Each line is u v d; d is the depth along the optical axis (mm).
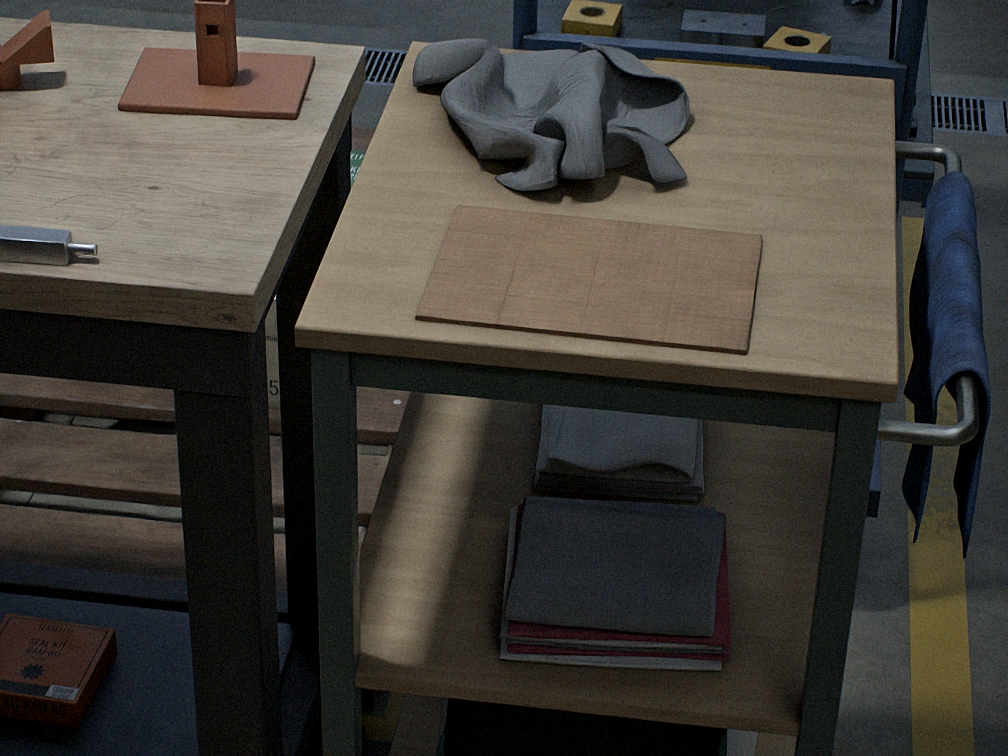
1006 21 4264
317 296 1740
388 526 2075
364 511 2677
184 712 2292
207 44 2004
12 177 1891
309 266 2166
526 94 2036
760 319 1725
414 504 2104
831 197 1891
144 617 2417
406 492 2119
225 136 1961
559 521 2008
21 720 2277
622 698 1882
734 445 2195
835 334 1709
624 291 1748
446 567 2025
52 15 4200
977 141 3845
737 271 1777
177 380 1811
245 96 2010
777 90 2060
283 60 2073
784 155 1953
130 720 2280
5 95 2020
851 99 2047
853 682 2664
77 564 2581
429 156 1938
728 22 2736
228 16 1988
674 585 1936
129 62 2082
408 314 1721
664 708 1874
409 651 1927
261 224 1833
